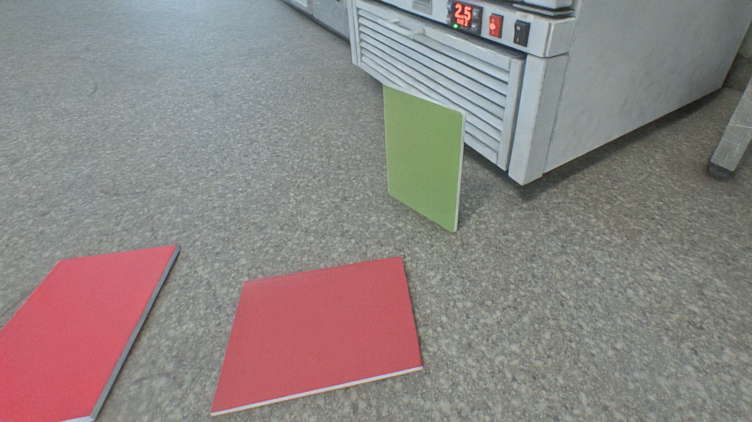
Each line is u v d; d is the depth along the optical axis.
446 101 0.716
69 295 0.442
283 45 1.397
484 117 0.622
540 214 0.588
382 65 0.918
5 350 0.384
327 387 0.360
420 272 0.488
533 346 0.403
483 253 0.517
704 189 0.647
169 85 1.043
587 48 0.513
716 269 0.496
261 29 1.606
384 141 0.782
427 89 0.767
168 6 2.034
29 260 0.500
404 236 0.544
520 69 0.517
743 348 0.403
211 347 0.399
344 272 0.478
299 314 0.425
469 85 0.634
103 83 1.052
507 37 0.514
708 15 0.693
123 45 1.380
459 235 0.546
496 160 0.620
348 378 0.367
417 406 0.352
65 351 0.384
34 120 0.853
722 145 0.646
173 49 1.341
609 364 0.387
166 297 0.452
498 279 0.479
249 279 0.476
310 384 0.362
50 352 0.383
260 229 0.554
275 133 0.809
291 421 0.340
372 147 0.761
